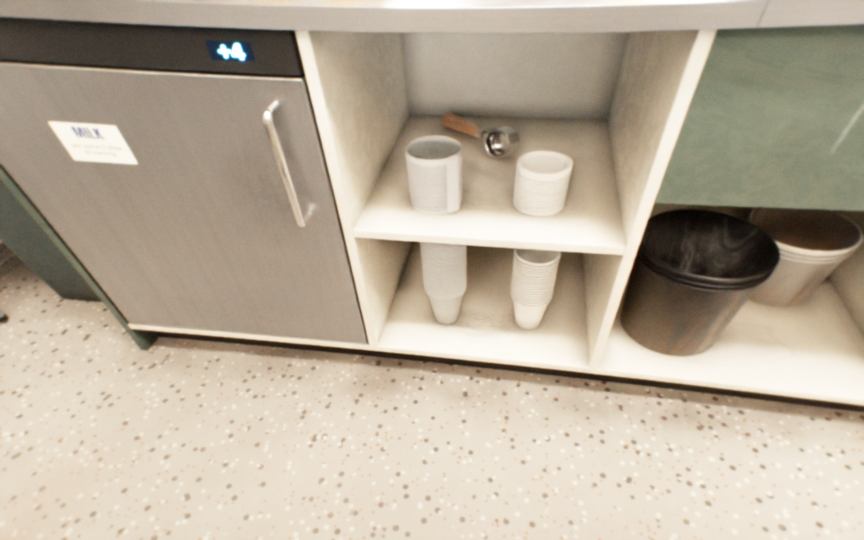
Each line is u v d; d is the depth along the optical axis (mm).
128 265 1121
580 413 1178
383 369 1292
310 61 719
